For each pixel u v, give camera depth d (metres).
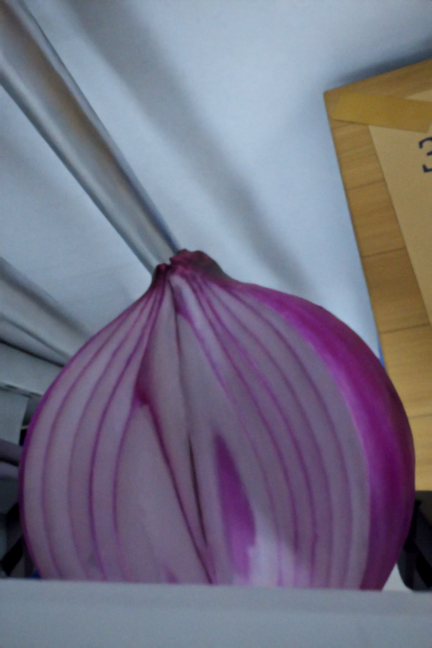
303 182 0.430
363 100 0.307
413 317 0.257
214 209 0.452
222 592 0.055
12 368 0.683
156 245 0.328
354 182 0.291
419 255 0.266
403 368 0.251
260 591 0.055
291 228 0.496
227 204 0.447
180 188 0.419
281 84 0.330
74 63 0.299
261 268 0.568
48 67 0.228
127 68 0.306
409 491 0.082
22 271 0.516
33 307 0.319
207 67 0.312
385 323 0.261
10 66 0.219
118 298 0.599
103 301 0.602
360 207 0.285
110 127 0.348
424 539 0.091
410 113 0.294
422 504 0.095
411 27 0.301
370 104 0.304
